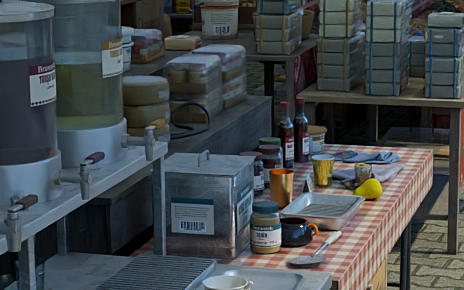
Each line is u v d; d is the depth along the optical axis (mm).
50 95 2755
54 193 2787
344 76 6217
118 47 3110
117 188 3626
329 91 6239
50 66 2748
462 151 6197
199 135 4338
